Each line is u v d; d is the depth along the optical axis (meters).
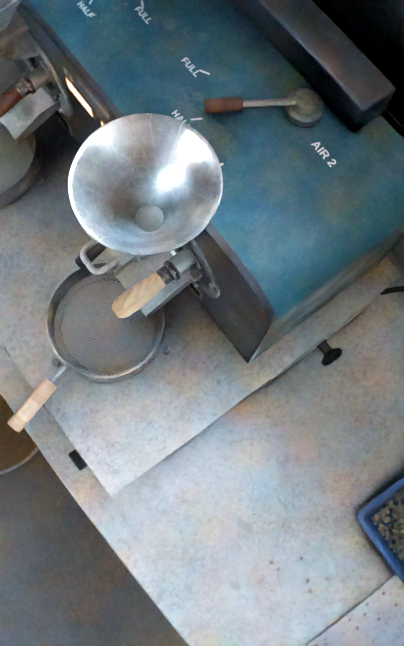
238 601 0.985
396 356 1.073
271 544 1.005
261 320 0.731
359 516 0.983
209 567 0.996
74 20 0.744
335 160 0.711
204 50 0.737
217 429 1.043
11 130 0.959
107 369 0.953
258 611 0.982
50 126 1.033
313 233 0.694
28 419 0.887
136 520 1.009
